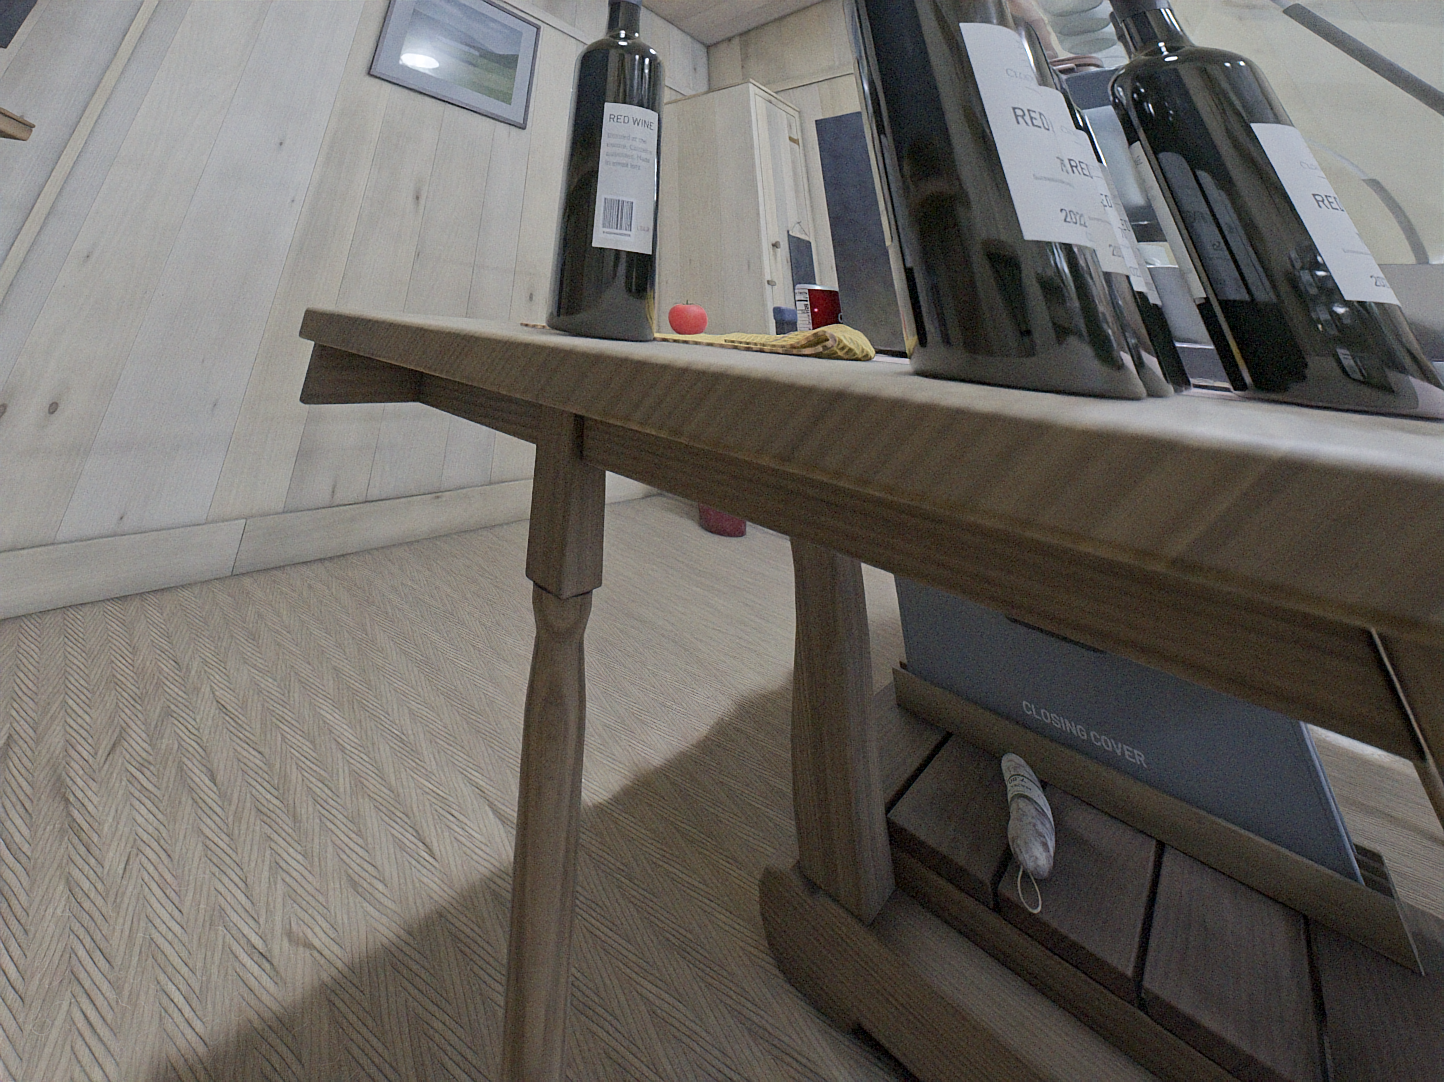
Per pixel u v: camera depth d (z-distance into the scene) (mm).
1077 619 203
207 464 1543
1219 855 693
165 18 1796
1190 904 642
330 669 1158
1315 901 640
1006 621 905
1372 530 91
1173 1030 534
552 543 373
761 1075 584
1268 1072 495
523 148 2677
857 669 756
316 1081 548
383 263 2046
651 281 347
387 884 740
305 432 1723
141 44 1729
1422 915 656
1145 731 772
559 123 2898
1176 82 349
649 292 343
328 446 1754
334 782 888
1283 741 696
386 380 556
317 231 1922
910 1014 594
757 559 1944
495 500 2056
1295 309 285
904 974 607
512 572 1671
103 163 1581
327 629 1296
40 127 1512
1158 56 364
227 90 1858
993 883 651
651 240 354
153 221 1620
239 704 1036
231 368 1644
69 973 614
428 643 1279
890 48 265
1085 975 579
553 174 2762
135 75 1695
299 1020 593
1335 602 92
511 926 305
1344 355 270
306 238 1891
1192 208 329
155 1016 585
